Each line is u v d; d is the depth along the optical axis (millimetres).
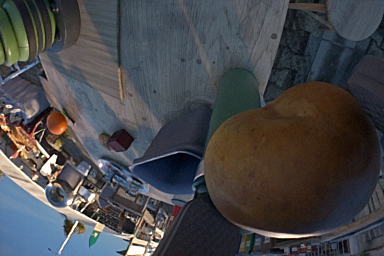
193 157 359
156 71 325
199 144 238
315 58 912
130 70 341
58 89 491
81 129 604
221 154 57
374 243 483
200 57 284
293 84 1060
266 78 273
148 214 2195
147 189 755
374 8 334
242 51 259
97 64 345
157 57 306
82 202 10792
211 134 174
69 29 269
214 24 247
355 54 791
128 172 697
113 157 653
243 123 61
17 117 1938
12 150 6290
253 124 58
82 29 302
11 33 158
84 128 585
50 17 227
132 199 4469
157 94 358
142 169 325
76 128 621
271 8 211
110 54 318
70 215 8713
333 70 911
